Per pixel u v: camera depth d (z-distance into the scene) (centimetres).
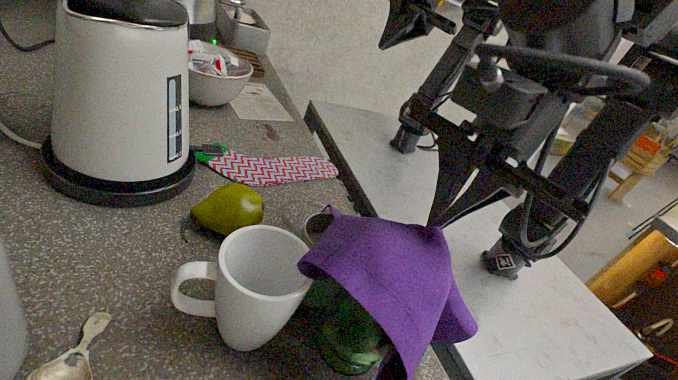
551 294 66.4
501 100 21.7
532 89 21.9
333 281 39.5
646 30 25.0
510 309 59.0
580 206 27.4
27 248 35.6
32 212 39.0
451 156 30.0
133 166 42.1
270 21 121.2
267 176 58.3
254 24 114.4
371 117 105.9
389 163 86.0
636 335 133.2
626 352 60.7
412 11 57.8
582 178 50.8
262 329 30.7
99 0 34.3
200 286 39.0
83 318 32.4
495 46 17.6
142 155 41.9
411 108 34.4
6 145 45.1
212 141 61.6
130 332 32.8
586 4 20.9
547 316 60.9
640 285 149.9
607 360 57.4
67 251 36.8
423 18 57.8
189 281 39.0
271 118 75.7
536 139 28.3
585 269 264.2
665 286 164.3
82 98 36.8
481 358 48.8
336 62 139.4
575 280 73.3
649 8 25.0
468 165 32.4
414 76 156.6
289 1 119.2
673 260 154.3
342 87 147.6
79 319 32.2
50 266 35.0
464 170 32.3
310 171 64.0
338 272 27.8
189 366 32.3
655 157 378.2
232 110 72.8
